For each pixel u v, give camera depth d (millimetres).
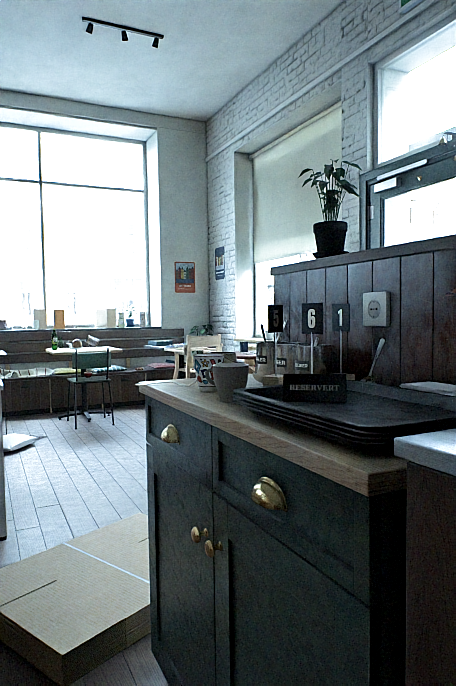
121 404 6298
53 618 1698
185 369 5322
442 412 855
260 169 6255
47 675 1567
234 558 1015
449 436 581
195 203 7043
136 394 6331
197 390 1317
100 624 1661
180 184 6939
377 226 4118
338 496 693
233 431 944
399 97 4305
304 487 780
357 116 4281
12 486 3359
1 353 5091
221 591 1059
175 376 5401
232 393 1112
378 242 4115
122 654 1670
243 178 6416
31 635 1619
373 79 4181
